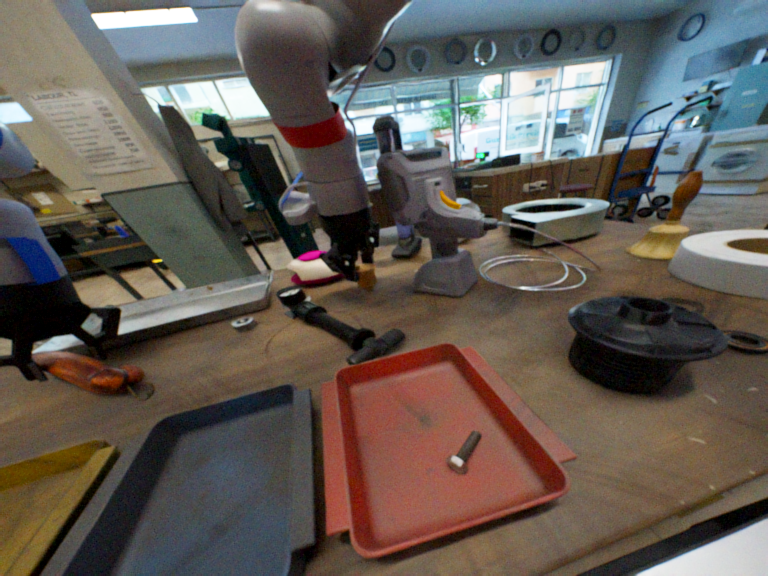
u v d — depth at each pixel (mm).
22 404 328
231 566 150
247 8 172
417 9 3293
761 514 465
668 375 188
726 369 219
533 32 4460
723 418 185
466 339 308
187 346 396
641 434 184
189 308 531
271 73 195
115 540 162
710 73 4475
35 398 335
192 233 1454
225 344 384
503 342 293
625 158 2420
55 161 1173
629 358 187
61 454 214
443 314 366
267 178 1649
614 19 4589
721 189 3066
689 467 162
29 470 213
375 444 204
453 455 177
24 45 952
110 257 1733
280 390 244
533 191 2045
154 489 195
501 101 5217
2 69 969
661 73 5096
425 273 407
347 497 149
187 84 3831
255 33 176
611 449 178
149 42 3040
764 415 182
